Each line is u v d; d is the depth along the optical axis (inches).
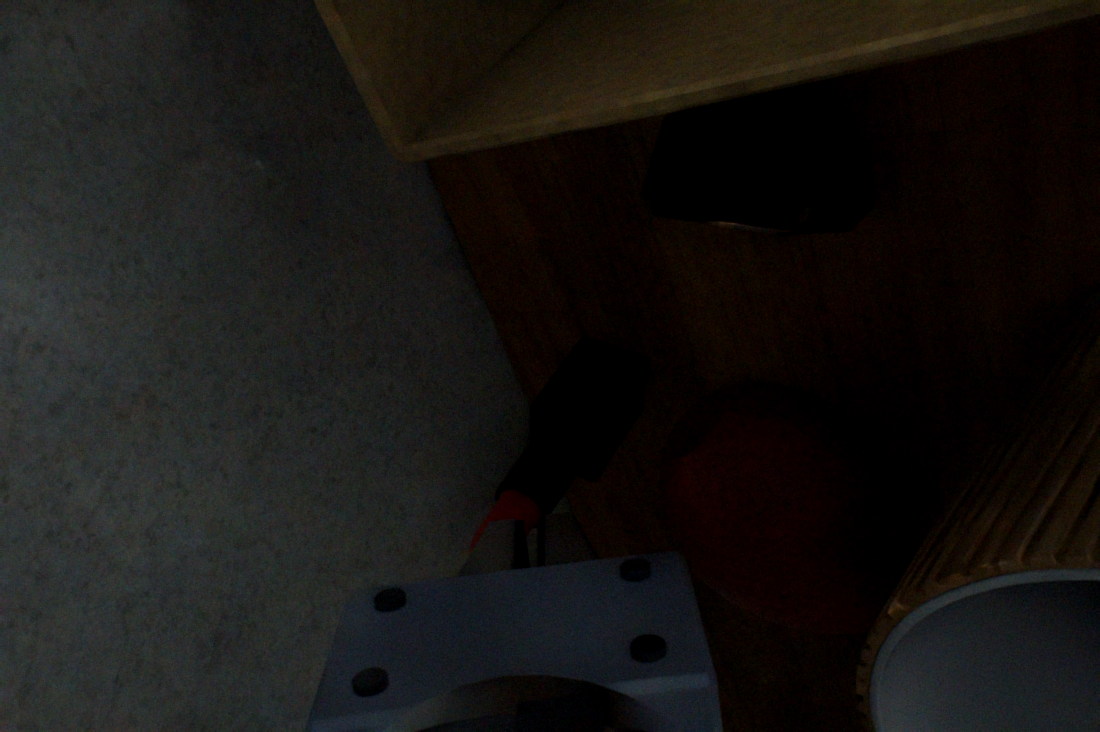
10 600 10.02
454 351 14.72
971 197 11.12
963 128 10.77
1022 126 10.53
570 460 13.26
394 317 13.81
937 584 8.01
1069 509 7.78
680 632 8.01
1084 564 7.36
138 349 10.97
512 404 15.72
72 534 10.45
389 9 6.91
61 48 10.40
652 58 6.39
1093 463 8.13
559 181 13.25
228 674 11.84
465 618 8.55
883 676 8.86
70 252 10.43
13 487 10.02
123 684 10.89
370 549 13.48
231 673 11.87
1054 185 10.71
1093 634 10.85
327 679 8.07
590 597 8.59
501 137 6.51
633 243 13.27
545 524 11.53
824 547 11.77
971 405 12.47
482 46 7.57
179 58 11.37
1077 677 10.58
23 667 10.12
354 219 13.27
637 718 7.31
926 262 11.72
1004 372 12.06
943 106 10.74
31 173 10.15
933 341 12.22
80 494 10.51
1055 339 10.66
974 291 11.67
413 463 14.08
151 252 11.09
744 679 17.02
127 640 10.91
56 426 10.32
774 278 12.66
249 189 12.04
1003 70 10.33
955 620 10.07
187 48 11.45
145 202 11.04
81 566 10.53
